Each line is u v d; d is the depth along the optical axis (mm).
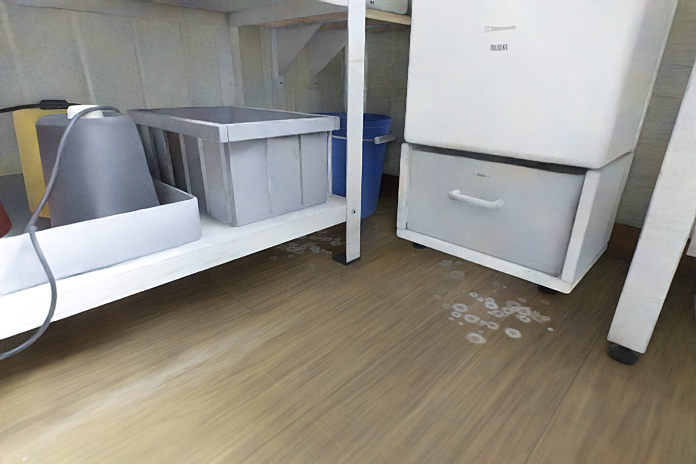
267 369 469
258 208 589
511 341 525
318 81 1088
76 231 417
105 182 452
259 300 613
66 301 409
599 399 431
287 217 622
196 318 565
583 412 414
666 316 587
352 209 700
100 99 729
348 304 606
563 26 512
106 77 727
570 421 403
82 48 690
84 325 546
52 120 425
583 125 526
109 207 459
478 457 363
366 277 689
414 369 472
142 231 467
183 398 425
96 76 715
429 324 559
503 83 584
